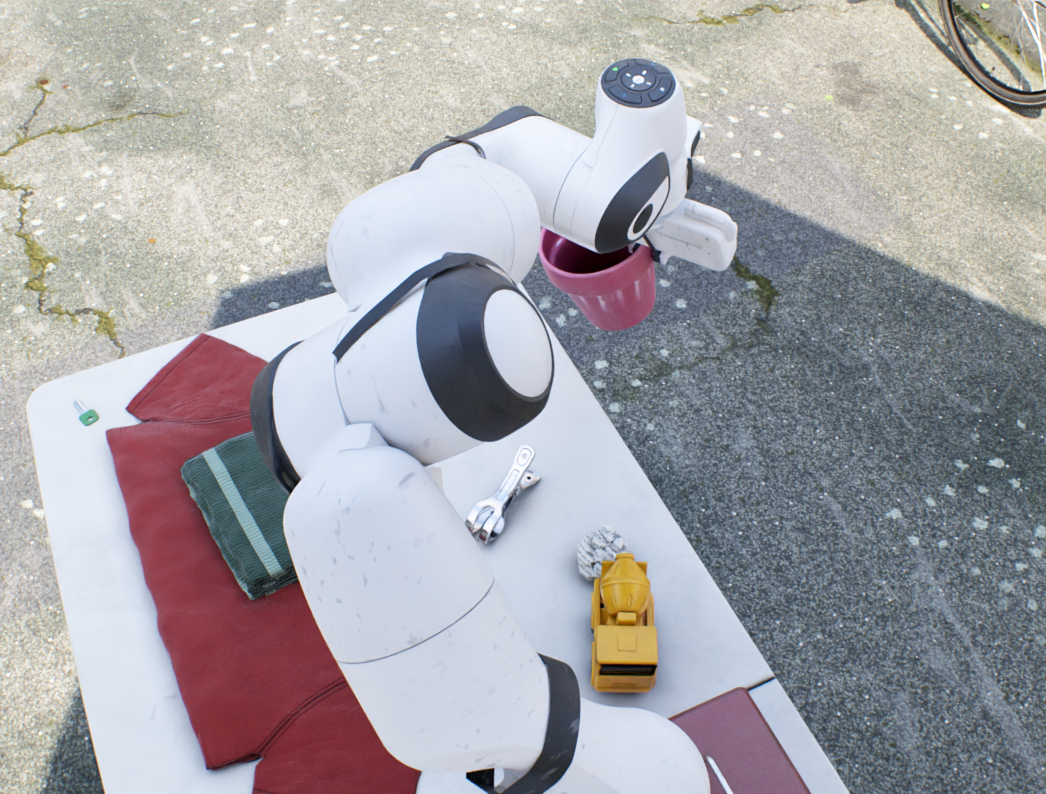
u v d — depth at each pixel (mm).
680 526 2150
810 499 2194
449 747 620
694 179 2883
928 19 3504
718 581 2066
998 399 2376
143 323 2513
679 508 2179
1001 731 1848
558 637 1174
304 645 1151
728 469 2244
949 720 1866
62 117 3084
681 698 1125
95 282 2607
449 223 723
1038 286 2628
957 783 1785
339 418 663
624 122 967
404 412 645
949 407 2359
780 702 1121
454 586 619
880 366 2440
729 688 1133
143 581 1212
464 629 618
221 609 1160
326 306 1509
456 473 1320
